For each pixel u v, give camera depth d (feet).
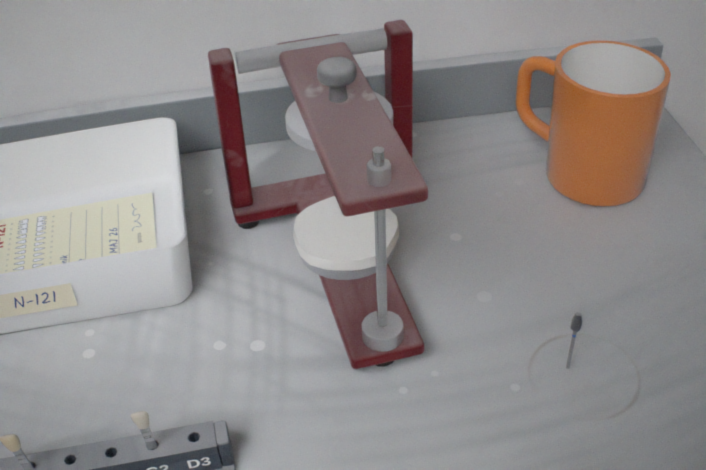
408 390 1.602
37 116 2.103
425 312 1.757
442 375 1.627
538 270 1.839
